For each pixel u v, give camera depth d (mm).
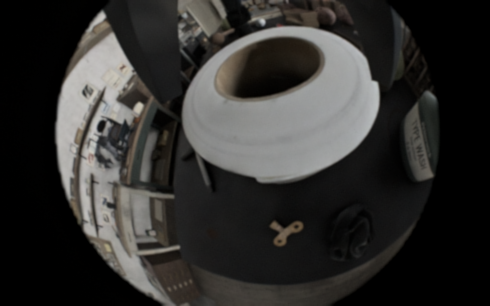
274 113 51
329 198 100
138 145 932
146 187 1277
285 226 105
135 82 1097
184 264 657
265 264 85
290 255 83
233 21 263
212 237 127
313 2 222
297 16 228
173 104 1688
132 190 726
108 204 395
